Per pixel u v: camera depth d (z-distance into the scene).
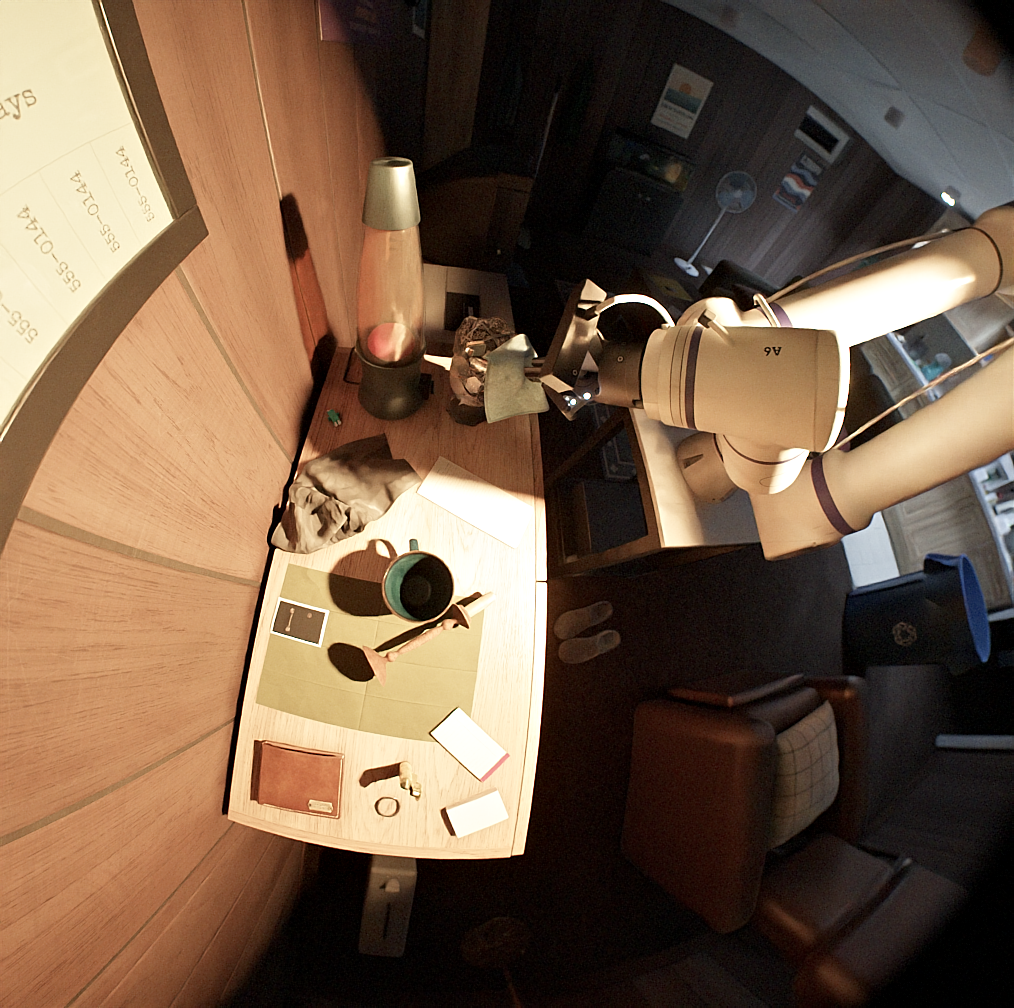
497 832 0.270
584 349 0.283
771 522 0.412
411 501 0.498
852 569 1.122
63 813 0.082
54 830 0.070
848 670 0.819
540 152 1.365
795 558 1.193
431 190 1.026
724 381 0.189
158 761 0.188
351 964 0.401
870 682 0.738
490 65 1.708
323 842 0.257
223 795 0.282
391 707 0.357
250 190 0.263
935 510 0.813
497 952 0.414
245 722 0.331
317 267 0.496
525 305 1.993
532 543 0.472
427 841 0.264
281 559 0.445
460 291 1.017
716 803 0.399
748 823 0.302
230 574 0.351
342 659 0.385
